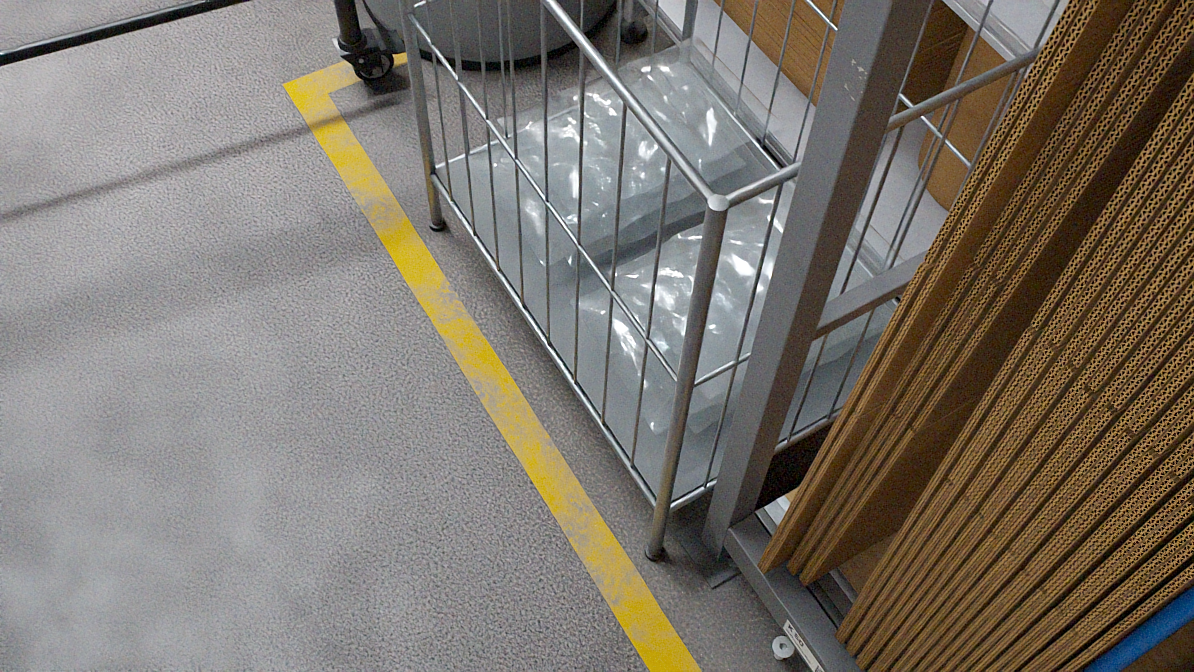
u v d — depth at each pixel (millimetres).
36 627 1332
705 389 1379
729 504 1261
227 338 1539
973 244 722
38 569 1368
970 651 989
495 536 1403
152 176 1677
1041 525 811
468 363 1528
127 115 1736
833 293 1456
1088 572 814
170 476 1434
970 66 1363
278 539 1394
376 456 1455
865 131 765
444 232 1639
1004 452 806
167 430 1466
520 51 1777
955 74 1409
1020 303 761
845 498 1065
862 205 1425
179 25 1836
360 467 1446
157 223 1634
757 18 1631
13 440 1454
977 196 670
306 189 1672
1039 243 688
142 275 1588
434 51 1281
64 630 1331
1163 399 649
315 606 1353
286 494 1425
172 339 1536
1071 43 560
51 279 1580
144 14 1541
